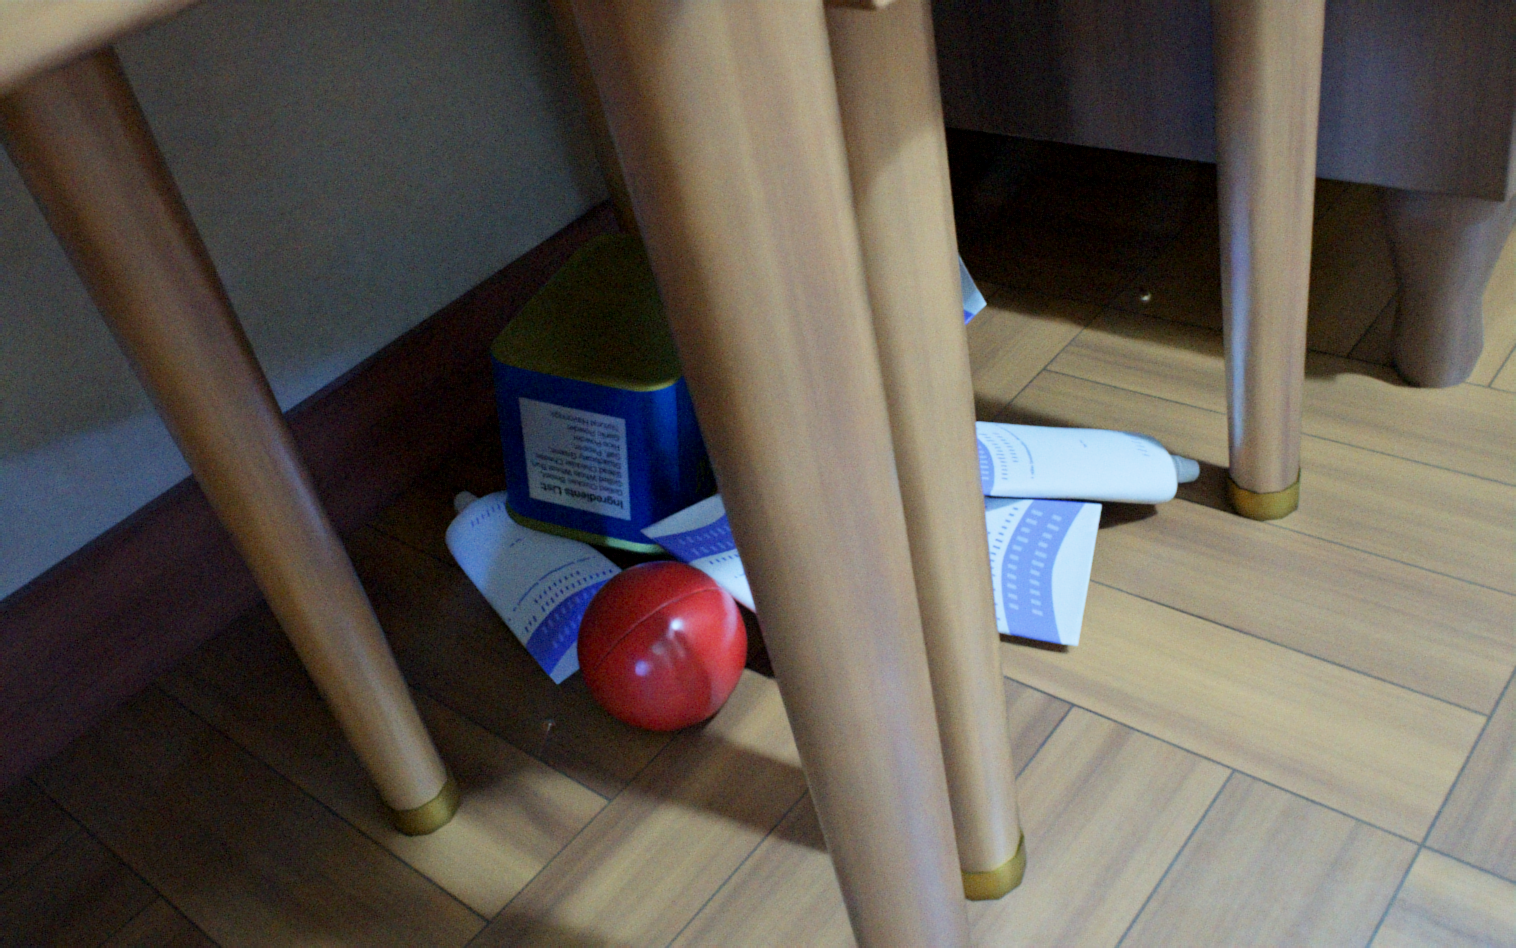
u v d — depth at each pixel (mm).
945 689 393
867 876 309
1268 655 508
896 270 311
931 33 295
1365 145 549
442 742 556
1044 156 856
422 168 669
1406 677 488
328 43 616
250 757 571
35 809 571
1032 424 645
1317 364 639
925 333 324
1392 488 564
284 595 448
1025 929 439
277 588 447
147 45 557
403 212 667
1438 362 597
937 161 307
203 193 590
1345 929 418
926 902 317
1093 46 601
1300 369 525
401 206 666
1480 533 535
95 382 576
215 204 596
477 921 483
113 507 596
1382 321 655
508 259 722
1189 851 450
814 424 236
